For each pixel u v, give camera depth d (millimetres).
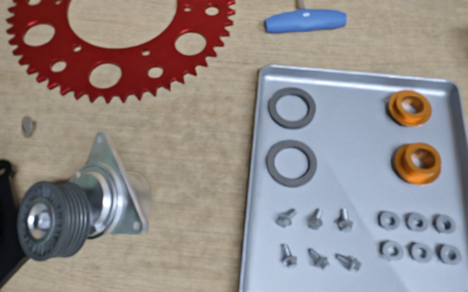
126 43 448
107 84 425
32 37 451
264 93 417
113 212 305
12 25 458
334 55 443
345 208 366
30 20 454
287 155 388
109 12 468
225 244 354
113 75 430
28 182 377
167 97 419
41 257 301
